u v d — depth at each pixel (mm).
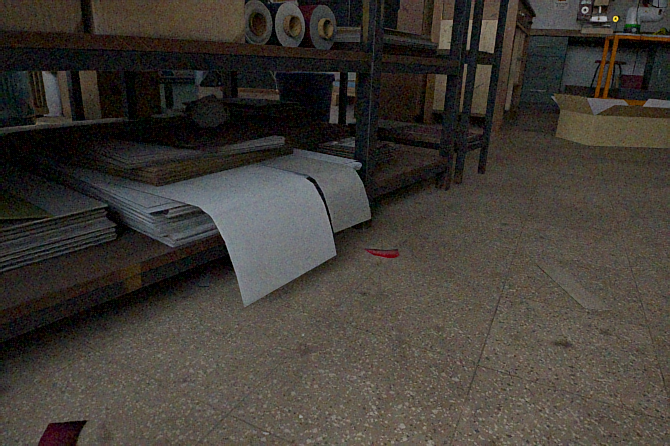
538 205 1423
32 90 2036
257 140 959
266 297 804
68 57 506
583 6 4830
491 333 718
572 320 763
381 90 3360
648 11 3975
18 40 460
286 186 832
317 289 839
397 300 811
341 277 890
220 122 1041
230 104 1551
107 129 1205
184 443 487
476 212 1328
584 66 5247
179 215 723
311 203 852
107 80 1857
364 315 758
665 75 4390
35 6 482
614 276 937
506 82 2972
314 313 758
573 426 529
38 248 623
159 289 815
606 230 1217
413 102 3275
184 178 829
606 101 3106
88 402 538
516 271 945
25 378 571
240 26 702
